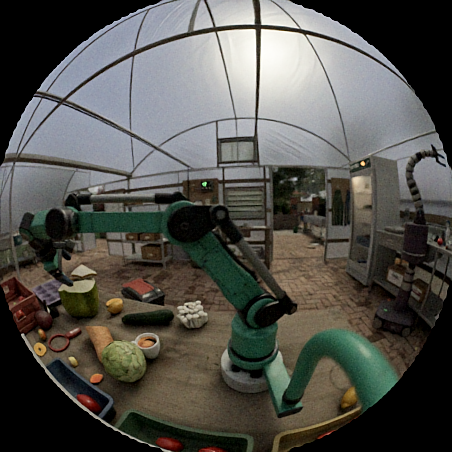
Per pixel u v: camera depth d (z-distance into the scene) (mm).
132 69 1182
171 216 216
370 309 1415
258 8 254
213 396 248
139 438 78
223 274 253
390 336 873
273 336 272
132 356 261
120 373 220
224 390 265
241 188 3408
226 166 3392
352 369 57
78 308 423
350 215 2468
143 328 474
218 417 190
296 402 142
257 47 546
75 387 146
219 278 252
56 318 384
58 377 125
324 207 9533
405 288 938
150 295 1358
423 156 691
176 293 2305
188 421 174
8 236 1783
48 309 388
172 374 304
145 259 3372
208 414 197
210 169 3416
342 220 3075
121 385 231
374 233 1828
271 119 3129
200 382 287
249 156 3390
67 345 280
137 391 229
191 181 3470
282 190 15050
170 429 129
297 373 143
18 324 143
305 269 2981
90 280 515
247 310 263
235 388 262
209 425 167
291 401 142
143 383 258
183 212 202
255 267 225
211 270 247
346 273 2535
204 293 2323
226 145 3426
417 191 841
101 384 209
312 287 2259
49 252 210
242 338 266
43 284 554
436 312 440
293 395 143
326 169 3094
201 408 213
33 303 298
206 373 317
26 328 195
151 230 241
